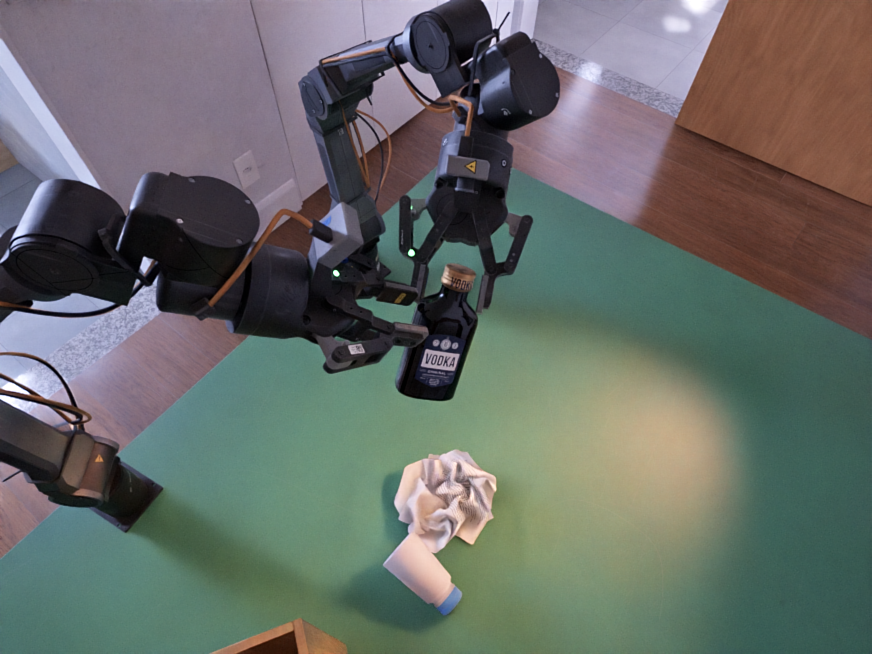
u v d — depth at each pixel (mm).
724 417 948
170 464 892
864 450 919
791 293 2128
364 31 2116
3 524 1634
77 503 742
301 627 490
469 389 970
